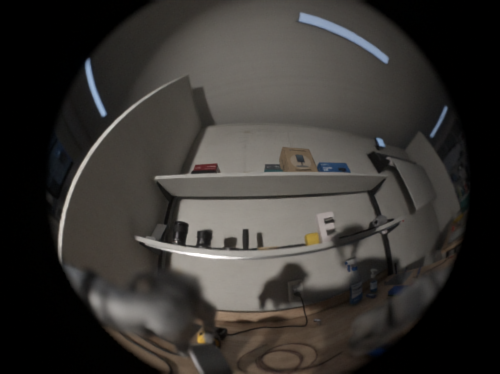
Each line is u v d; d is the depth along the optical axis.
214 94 1.104
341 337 0.118
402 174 0.678
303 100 1.193
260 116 1.387
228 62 0.822
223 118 1.377
